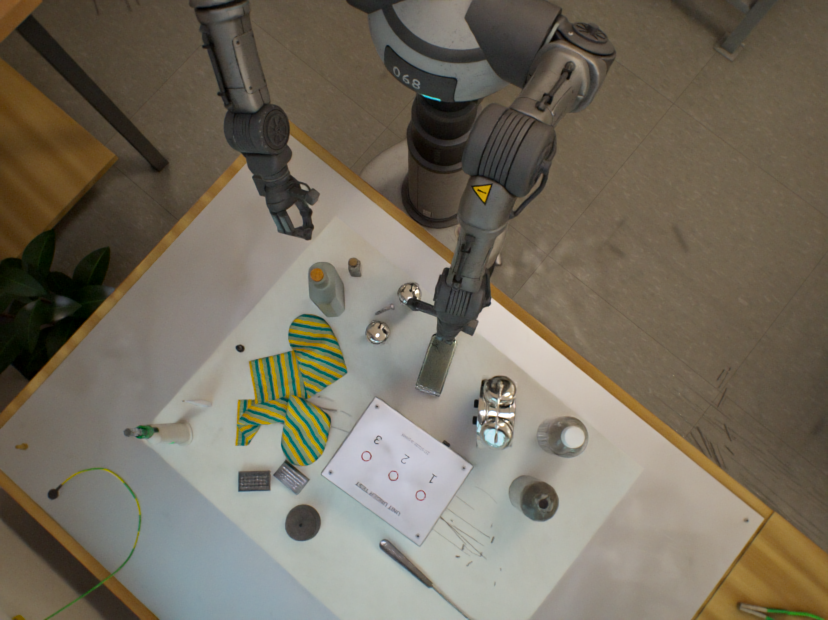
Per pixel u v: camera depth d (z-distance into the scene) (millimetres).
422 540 1011
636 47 2071
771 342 1918
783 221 1977
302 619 1048
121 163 2018
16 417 1102
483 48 893
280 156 863
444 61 902
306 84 2057
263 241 1149
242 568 1061
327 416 1085
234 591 1056
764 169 2004
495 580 1056
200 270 1142
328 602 1052
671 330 1925
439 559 1061
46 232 1460
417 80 935
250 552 1065
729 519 1070
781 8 2091
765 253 1962
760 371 1905
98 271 1633
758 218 1979
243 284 1137
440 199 1547
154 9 2101
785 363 1908
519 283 1950
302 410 1084
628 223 1979
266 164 863
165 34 2087
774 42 2072
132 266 1965
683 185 1997
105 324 1127
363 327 1123
